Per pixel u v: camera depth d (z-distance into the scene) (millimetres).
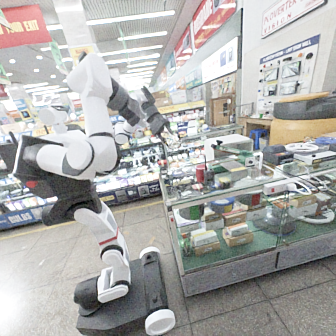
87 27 5031
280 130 2233
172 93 3642
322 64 2668
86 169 407
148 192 2598
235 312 1111
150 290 1158
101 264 1644
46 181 683
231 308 1135
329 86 2761
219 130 2382
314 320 1011
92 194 826
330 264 1295
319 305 1073
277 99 3660
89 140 402
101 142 406
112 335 1044
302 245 1178
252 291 1210
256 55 4002
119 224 2182
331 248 1194
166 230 1937
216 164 1072
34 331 1200
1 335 1211
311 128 1936
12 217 2378
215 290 1256
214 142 2060
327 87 2763
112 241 962
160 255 1629
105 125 421
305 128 1972
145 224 2097
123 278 1109
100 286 1101
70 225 2341
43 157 462
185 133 2539
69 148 396
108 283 1197
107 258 947
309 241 1169
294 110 1992
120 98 518
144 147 2293
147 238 1868
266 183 884
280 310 1082
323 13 2507
